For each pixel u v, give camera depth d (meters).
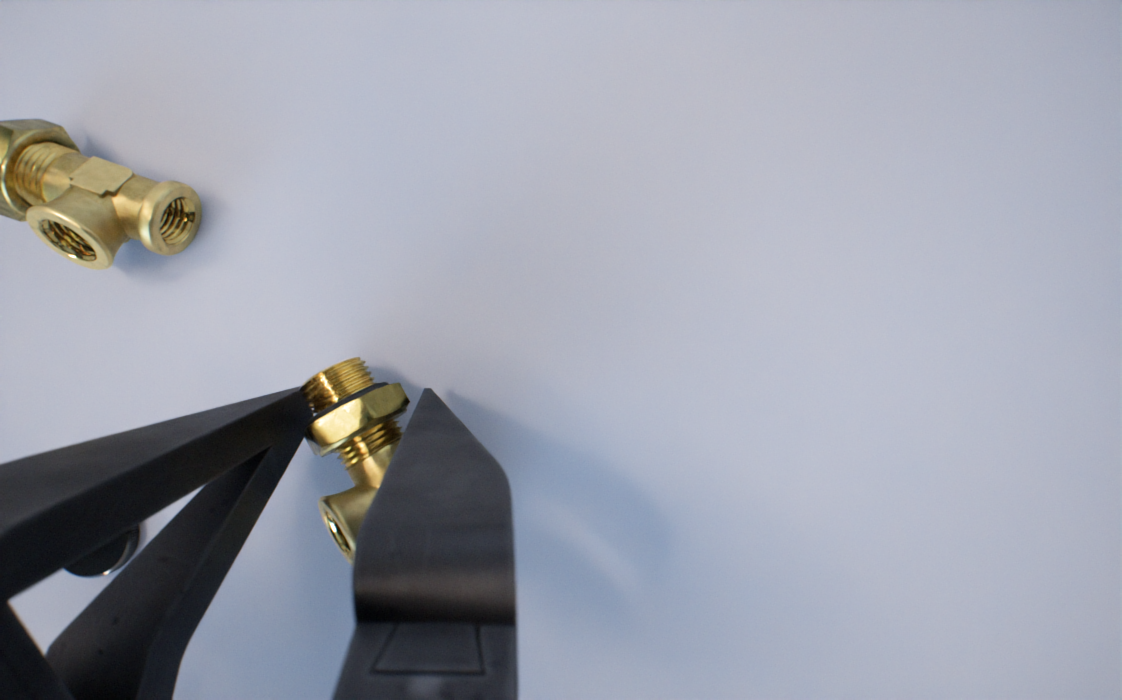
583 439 0.151
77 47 0.158
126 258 0.153
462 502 0.080
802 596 0.148
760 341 0.154
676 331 0.154
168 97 0.157
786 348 0.154
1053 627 0.149
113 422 0.149
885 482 0.151
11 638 0.073
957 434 0.153
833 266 0.156
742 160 0.159
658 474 0.151
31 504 0.077
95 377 0.150
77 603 0.145
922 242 0.157
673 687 0.146
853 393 0.153
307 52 0.159
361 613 0.069
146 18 0.159
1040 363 0.155
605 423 0.152
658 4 0.162
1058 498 0.152
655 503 0.150
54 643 0.098
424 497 0.082
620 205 0.157
